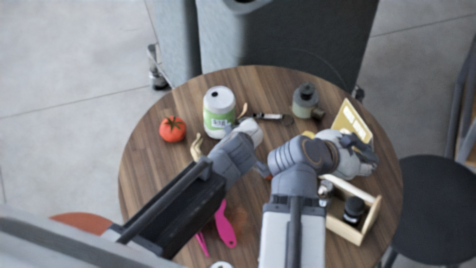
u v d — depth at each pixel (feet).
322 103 5.904
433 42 9.464
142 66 9.138
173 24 7.429
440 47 9.424
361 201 5.121
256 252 5.214
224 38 6.363
